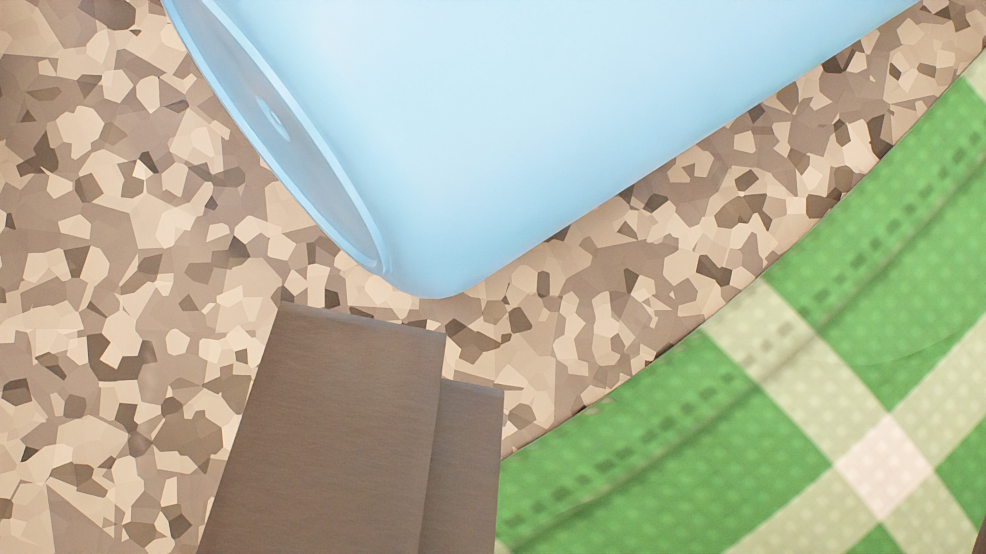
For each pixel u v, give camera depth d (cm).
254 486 5.3
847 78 26.3
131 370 23.6
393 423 5.8
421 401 6.0
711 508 25.5
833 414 26.0
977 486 26.7
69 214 23.4
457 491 5.8
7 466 23.2
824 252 26.0
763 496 25.7
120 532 23.5
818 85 26.2
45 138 23.3
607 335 25.3
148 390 23.7
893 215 26.3
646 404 25.3
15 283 23.2
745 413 25.7
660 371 25.3
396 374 6.1
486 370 24.8
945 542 26.5
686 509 25.4
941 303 26.5
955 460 26.6
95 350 23.5
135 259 23.6
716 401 25.6
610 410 25.1
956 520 26.6
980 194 26.6
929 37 26.6
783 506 25.8
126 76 23.6
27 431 23.3
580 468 25.0
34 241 23.3
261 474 5.4
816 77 26.2
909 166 26.3
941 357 26.5
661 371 25.3
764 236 25.9
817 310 26.0
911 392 26.4
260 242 24.1
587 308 25.2
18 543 23.2
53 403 23.3
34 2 23.3
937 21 26.7
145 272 23.7
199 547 5.0
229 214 23.9
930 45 26.6
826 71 26.2
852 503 26.1
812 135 26.1
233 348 23.9
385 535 5.2
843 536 26.1
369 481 5.5
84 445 23.4
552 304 25.1
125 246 23.6
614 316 25.3
